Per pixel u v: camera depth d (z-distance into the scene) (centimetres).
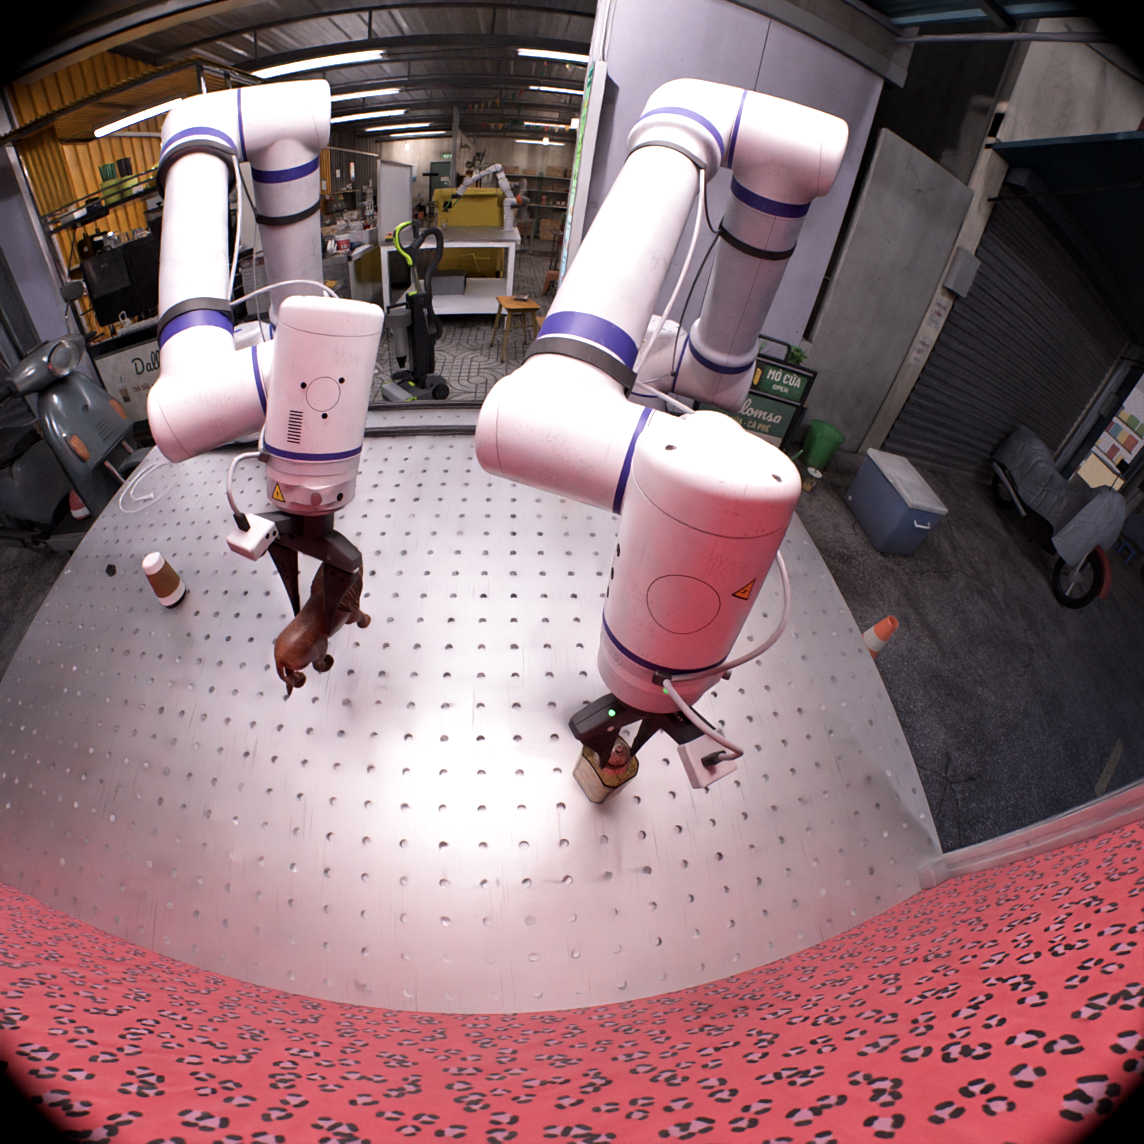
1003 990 10.8
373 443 98.1
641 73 102.5
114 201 79.5
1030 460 246.1
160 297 28.6
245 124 29.8
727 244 56.2
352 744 52.9
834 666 71.5
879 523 207.8
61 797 32.3
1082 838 22.9
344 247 246.5
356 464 37.4
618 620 28.2
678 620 24.9
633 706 31.4
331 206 469.1
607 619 29.8
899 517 191.7
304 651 42.0
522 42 162.9
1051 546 230.6
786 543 92.3
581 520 87.9
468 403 111.1
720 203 154.2
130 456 111.9
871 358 224.9
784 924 42.1
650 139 34.7
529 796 52.4
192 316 29.9
